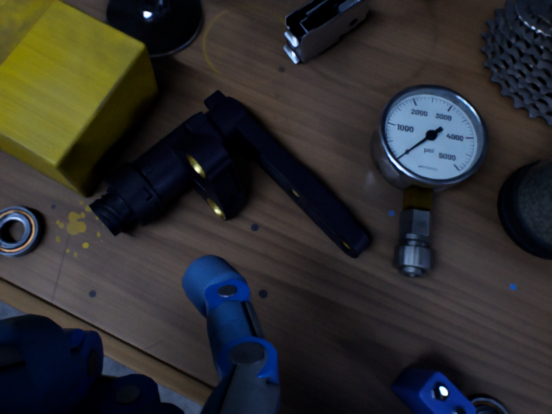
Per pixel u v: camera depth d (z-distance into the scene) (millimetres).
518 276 310
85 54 280
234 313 158
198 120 300
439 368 291
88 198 318
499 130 341
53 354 111
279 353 292
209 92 343
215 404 124
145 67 296
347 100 344
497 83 352
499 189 327
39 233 306
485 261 312
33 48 280
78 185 294
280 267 307
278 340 294
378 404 284
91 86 273
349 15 331
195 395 283
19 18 300
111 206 284
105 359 1130
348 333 296
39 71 275
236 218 316
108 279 302
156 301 299
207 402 127
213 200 296
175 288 302
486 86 351
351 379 288
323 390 286
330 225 297
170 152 292
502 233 318
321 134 336
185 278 187
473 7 372
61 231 310
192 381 286
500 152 335
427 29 364
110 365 1126
